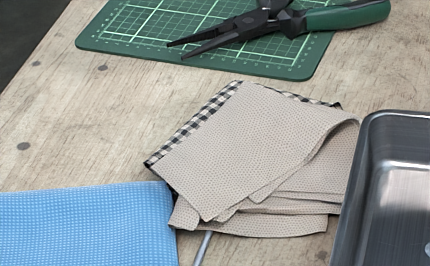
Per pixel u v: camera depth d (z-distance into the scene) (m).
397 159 0.773
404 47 0.905
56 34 0.944
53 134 0.827
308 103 0.796
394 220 0.728
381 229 0.722
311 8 0.915
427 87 0.857
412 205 0.740
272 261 0.706
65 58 0.913
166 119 0.837
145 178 0.780
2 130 0.834
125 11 0.965
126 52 0.911
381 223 0.727
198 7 0.966
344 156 0.758
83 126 0.834
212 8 0.963
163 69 0.893
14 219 0.734
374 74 0.875
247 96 0.779
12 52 2.670
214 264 0.706
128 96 0.864
